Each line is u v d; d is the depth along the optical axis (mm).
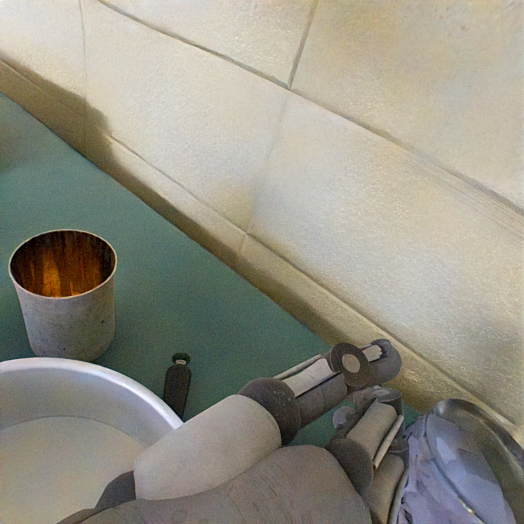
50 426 260
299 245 459
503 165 292
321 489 70
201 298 406
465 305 360
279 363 369
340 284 444
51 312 255
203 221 554
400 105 324
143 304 377
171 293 400
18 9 626
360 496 76
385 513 88
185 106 483
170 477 65
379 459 86
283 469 71
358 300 438
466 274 347
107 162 650
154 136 544
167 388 296
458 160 312
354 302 442
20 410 249
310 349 394
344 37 328
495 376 367
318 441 315
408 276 386
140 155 583
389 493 96
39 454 246
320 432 323
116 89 555
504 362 355
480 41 270
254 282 538
